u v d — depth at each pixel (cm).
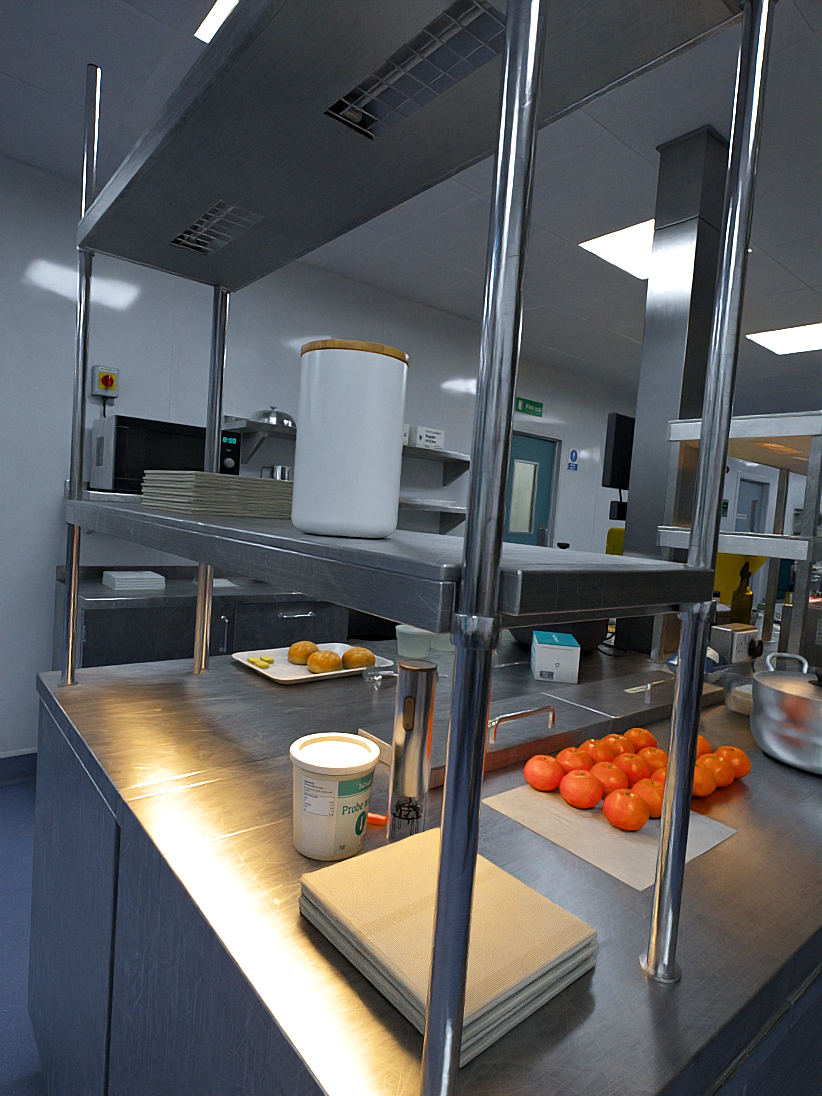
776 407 622.6
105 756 98.3
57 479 274.1
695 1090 51.0
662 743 123.5
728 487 756.7
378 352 58.9
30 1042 148.0
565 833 84.7
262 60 68.0
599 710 130.8
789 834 89.5
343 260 331.1
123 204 105.0
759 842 86.5
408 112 75.5
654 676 164.5
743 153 54.6
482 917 59.6
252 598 275.2
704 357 211.7
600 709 131.6
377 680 143.2
